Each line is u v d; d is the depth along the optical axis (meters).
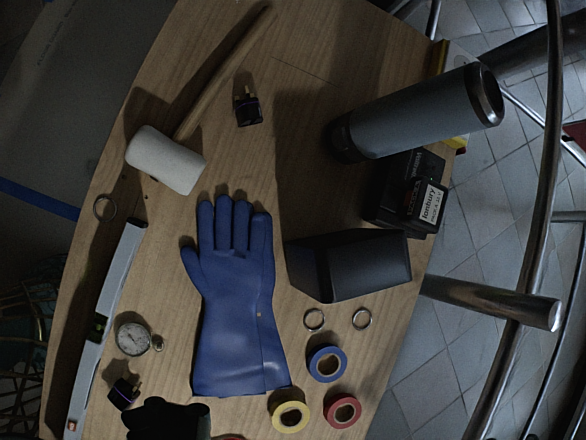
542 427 1.915
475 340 1.632
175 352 0.479
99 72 1.089
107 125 1.107
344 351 0.563
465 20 1.629
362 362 0.574
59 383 0.419
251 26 0.485
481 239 1.630
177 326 0.481
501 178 1.680
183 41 0.479
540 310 0.413
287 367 0.531
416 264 0.606
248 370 0.498
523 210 1.740
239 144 0.509
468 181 1.601
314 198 0.546
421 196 0.482
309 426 0.545
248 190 0.514
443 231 1.550
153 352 0.469
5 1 0.921
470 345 1.621
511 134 1.714
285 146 0.531
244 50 0.480
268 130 0.522
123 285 0.440
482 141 1.636
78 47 1.055
